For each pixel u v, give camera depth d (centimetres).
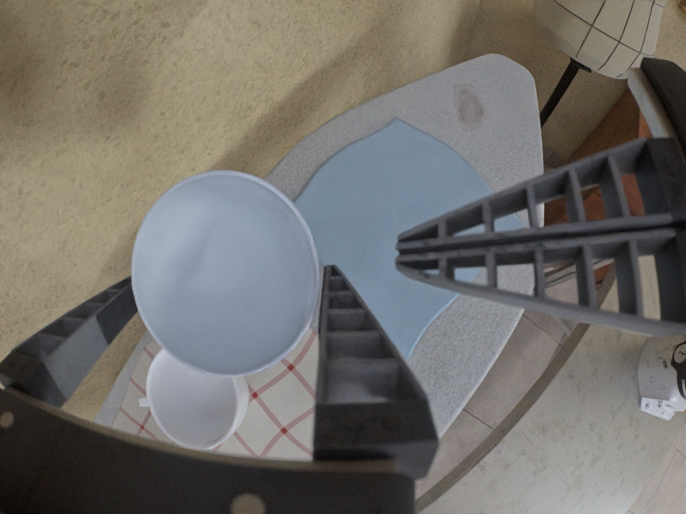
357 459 5.6
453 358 30.4
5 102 12.3
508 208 8.6
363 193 36.3
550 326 107.1
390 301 32.7
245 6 27.2
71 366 7.9
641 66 5.7
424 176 36.1
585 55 43.9
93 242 30.1
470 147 36.7
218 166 42.6
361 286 33.3
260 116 43.2
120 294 11.5
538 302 6.6
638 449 33.5
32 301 24.4
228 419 29.7
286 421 30.3
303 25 36.4
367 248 34.4
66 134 20.1
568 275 76.4
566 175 7.0
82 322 9.2
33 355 7.6
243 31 29.8
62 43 14.1
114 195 29.6
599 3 30.7
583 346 42.0
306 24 36.7
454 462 97.7
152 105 27.1
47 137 18.3
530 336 107.3
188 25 23.7
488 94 39.0
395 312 32.3
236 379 26.2
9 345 22.3
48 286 26.1
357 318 10.5
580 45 42.4
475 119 37.9
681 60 36.4
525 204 8.4
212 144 38.8
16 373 5.8
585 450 36.5
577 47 43.5
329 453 5.5
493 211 8.7
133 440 5.4
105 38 17.4
